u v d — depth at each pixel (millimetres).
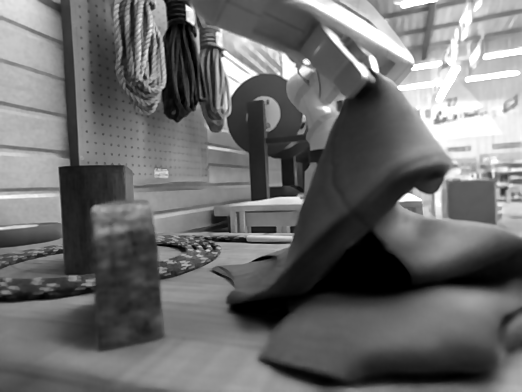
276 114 1398
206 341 166
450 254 177
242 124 1452
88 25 840
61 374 142
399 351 124
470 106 12855
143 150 1009
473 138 12942
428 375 129
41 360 155
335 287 211
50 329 190
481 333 127
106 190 317
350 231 163
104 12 889
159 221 1112
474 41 12703
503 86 12561
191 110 1051
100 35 874
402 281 183
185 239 462
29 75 732
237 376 134
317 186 192
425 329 130
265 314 198
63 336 180
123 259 171
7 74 688
